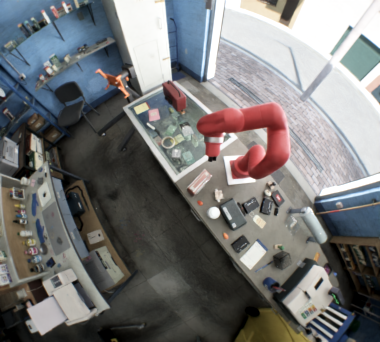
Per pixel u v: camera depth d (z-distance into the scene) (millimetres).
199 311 1203
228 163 854
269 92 2364
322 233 533
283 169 1806
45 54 968
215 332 1065
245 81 2455
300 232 699
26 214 840
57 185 1048
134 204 1676
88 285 686
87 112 2231
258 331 736
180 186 822
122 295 1264
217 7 1127
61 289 542
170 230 1572
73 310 493
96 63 1615
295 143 1960
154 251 1484
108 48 1530
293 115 2172
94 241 1242
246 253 673
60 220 843
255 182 822
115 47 1584
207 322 1135
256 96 2297
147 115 1289
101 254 1137
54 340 754
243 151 894
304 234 691
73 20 869
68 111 1662
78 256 766
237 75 2521
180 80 2432
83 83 1739
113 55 1682
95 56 1509
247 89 2359
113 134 2031
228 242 708
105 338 878
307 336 319
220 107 2179
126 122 2101
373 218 709
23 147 1035
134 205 1671
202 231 1563
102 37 1324
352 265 988
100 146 1965
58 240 787
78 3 671
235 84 2401
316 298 400
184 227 1583
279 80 2546
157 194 1719
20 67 821
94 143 1987
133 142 1970
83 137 2036
